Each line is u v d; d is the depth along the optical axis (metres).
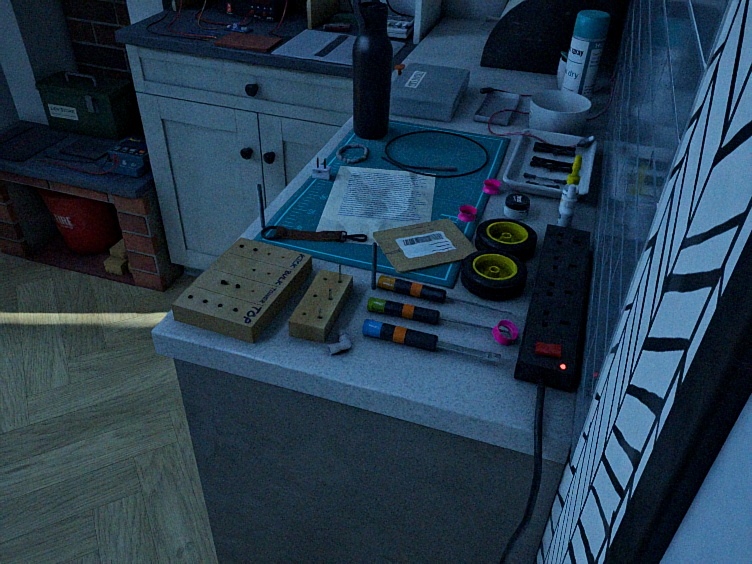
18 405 1.836
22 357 1.989
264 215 0.988
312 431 0.789
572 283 0.822
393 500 0.818
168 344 0.773
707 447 0.184
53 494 1.611
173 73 1.815
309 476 0.847
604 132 1.277
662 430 0.219
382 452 0.769
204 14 1.922
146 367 1.969
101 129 2.259
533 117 1.251
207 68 1.772
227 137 1.882
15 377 1.922
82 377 1.929
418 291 0.825
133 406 1.844
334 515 0.882
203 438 0.874
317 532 0.921
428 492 0.786
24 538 1.518
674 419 0.207
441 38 1.744
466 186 1.077
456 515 0.794
